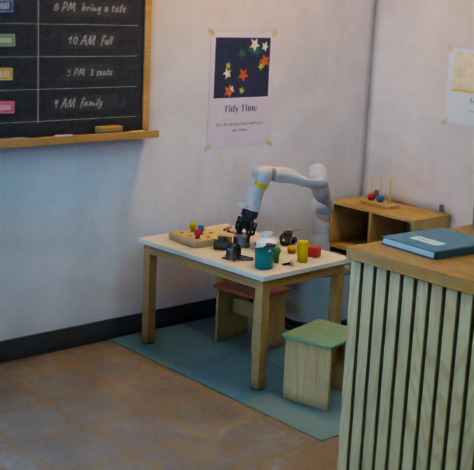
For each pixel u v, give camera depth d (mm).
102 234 4876
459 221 5515
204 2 5000
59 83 4548
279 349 4981
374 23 5798
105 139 4653
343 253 5914
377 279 3035
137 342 4986
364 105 5880
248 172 5402
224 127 5234
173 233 4856
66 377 4515
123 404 4253
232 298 5070
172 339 5052
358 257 3056
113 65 4713
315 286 5158
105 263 4920
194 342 5024
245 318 5169
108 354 4819
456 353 2849
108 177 4835
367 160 5951
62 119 4594
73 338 4878
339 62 5681
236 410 4246
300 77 5512
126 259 4996
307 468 3757
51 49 4490
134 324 5100
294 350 4316
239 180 5372
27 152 4531
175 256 4735
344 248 5745
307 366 4288
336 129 5769
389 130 5804
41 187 4611
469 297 2795
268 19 5287
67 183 4695
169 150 5037
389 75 5760
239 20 5164
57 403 4232
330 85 5671
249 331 5223
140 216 5000
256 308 4396
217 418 4158
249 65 5262
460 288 2790
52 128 4570
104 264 4917
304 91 5551
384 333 3054
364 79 5838
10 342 4658
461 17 5359
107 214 4872
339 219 5836
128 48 4747
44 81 4498
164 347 4935
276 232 5620
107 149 4801
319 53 5569
